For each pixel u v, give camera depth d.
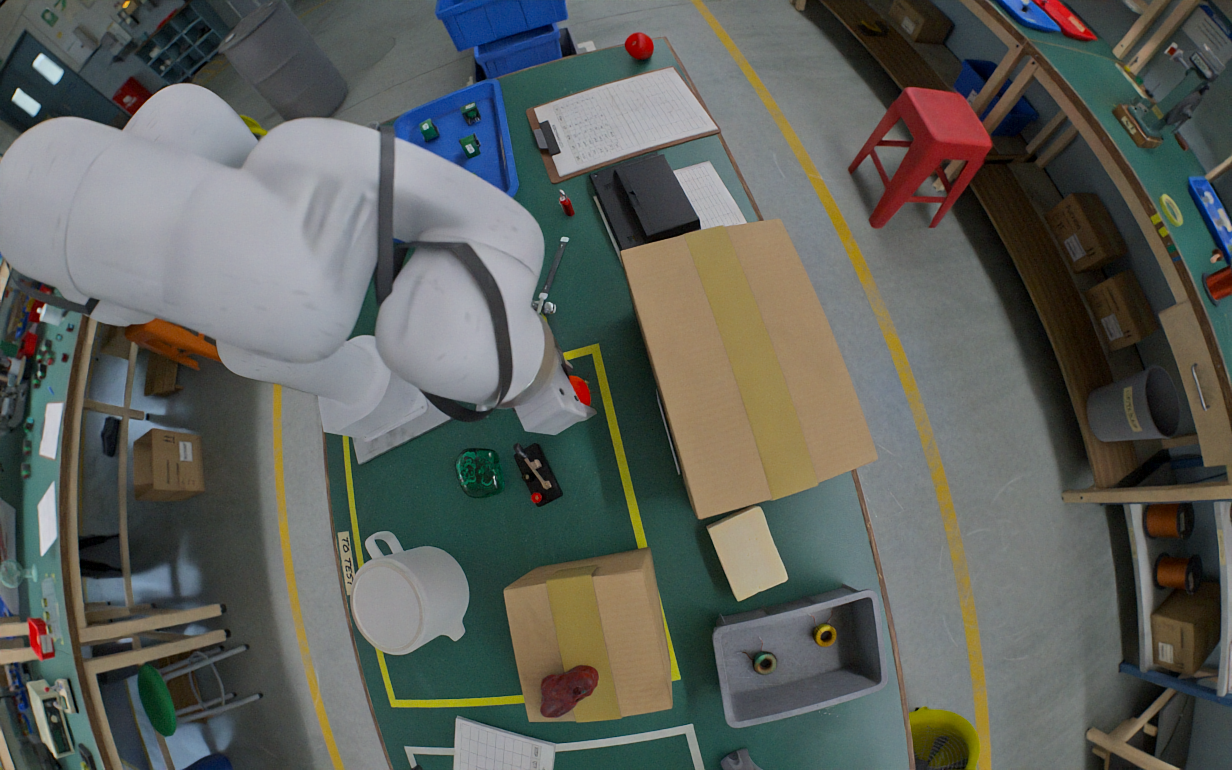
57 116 1.923
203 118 0.150
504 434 0.537
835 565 0.460
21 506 0.657
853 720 0.405
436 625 0.407
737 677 0.436
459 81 1.792
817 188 1.431
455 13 1.110
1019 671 0.938
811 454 0.363
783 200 1.429
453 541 0.509
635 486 0.507
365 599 0.400
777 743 0.409
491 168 0.650
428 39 1.967
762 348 0.390
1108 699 0.817
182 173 0.100
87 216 0.073
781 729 0.414
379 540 0.517
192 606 1.248
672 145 0.627
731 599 0.463
